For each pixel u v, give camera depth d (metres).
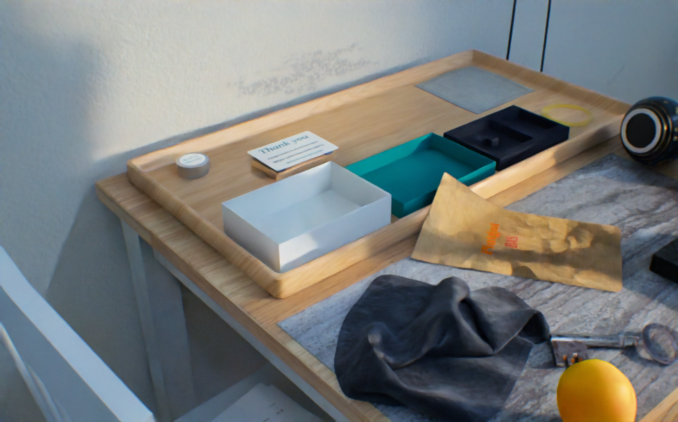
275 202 0.957
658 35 1.939
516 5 1.513
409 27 1.341
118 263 1.137
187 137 1.128
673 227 0.960
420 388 0.714
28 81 0.942
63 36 0.948
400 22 1.321
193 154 1.057
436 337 0.740
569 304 0.828
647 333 0.775
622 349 0.768
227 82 1.136
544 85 1.318
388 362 0.724
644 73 1.971
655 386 0.725
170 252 0.919
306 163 1.057
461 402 0.684
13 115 0.947
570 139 1.101
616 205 1.004
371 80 1.331
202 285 0.878
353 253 0.875
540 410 0.697
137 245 1.057
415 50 1.374
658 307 0.825
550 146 1.126
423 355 0.753
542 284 0.857
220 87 1.131
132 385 1.250
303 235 0.850
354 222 0.898
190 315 1.273
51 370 0.590
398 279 0.858
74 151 1.019
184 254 0.901
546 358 0.756
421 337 0.739
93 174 1.051
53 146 0.997
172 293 1.124
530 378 0.732
